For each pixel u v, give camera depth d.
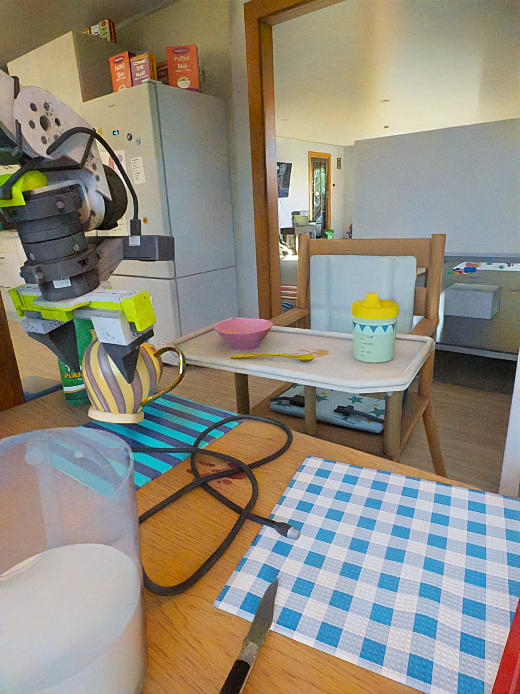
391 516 0.408
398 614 0.310
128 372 0.460
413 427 0.964
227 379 2.778
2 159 0.378
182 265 2.830
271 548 0.375
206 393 2.584
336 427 0.967
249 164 2.992
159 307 2.889
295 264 7.938
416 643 0.288
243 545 0.383
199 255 2.937
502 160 2.120
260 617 0.309
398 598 0.323
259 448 0.535
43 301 0.429
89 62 2.915
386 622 0.305
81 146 0.402
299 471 0.483
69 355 0.501
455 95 6.290
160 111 2.524
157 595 0.337
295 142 9.671
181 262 2.819
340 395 1.068
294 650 0.291
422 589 0.326
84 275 0.425
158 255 0.462
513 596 0.320
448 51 4.368
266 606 0.318
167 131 2.583
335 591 0.332
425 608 0.310
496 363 2.817
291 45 3.985
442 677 0.268
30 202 0.377
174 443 0.550
